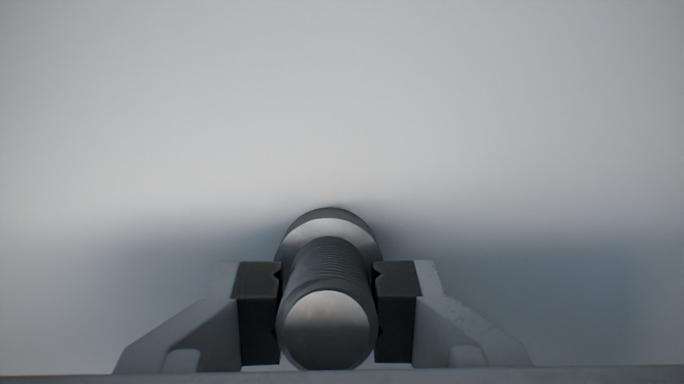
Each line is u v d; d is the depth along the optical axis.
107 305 0.172
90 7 0.164
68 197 0.169
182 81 0.167
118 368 0.097
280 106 0.169
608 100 0.173
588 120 0.173
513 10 0.169
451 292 0.177
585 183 0.175
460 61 0.170
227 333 0.118
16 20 0.163
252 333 0.122
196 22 0.165
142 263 0.171
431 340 0.119
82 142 0.167
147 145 0.168
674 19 0.172
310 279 0.112
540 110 0.172
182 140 0.169
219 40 0.166
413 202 0.173
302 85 0.169
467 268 0.176
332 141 0.171
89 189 0.169
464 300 0.177
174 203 0.170
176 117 0.168
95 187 0.169
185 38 0.166
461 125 0.172
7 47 0.164
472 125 0.172
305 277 0.114
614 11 0.171
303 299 0.108
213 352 0.115
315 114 0.170
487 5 0.169
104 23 0.164
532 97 0.172
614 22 0.171
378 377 0.086
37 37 0.164
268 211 0.172
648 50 0.172
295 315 0.108
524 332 0.179
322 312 0.109
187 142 0.169
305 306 0.108
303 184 0.171
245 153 0.170
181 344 0.105
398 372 0.088
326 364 0.110
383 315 0.122
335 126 0.170
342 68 0.169
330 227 0.153
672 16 0.172
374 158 0.172
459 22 0.169
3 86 0.165
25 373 0.173
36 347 0.172
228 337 0.118
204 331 0.111
